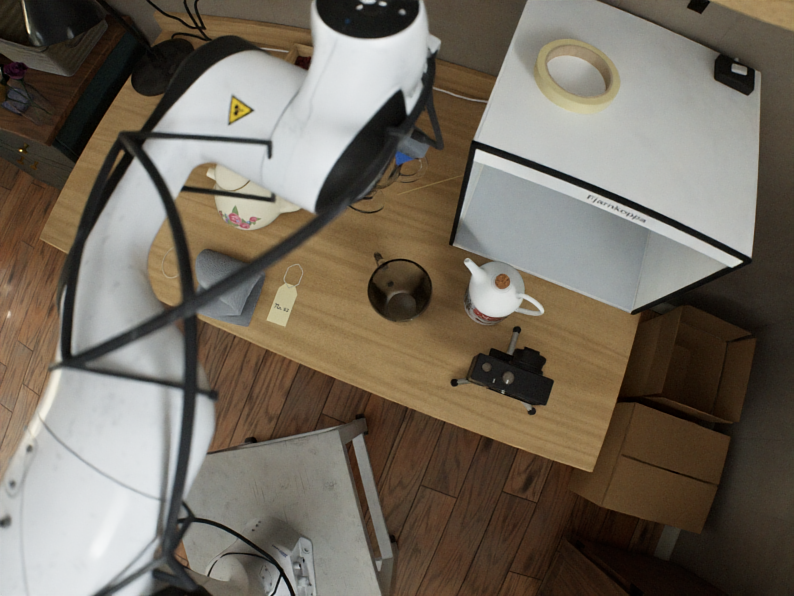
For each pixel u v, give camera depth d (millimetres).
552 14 497
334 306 753
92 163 840
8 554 171
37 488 180
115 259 245
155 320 191
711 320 1161
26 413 1478
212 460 884
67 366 198
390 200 790
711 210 435
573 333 731
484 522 1366
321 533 848
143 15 895
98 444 195
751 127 458
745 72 450
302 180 301
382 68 275
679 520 1071
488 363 610
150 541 218
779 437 984
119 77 969
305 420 1455
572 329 732
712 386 1241
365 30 254
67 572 179
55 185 1506
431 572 1335
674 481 1091
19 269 1617
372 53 262
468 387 719
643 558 1128
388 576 1021
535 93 470
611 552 1111
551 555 1331
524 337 733
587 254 754
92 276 234
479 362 614
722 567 985
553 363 722
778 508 893
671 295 596
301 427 1450
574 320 735
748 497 1009
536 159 452
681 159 449
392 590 961
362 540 843
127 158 269
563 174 446
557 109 465
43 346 1537
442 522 1371
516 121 462
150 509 212
